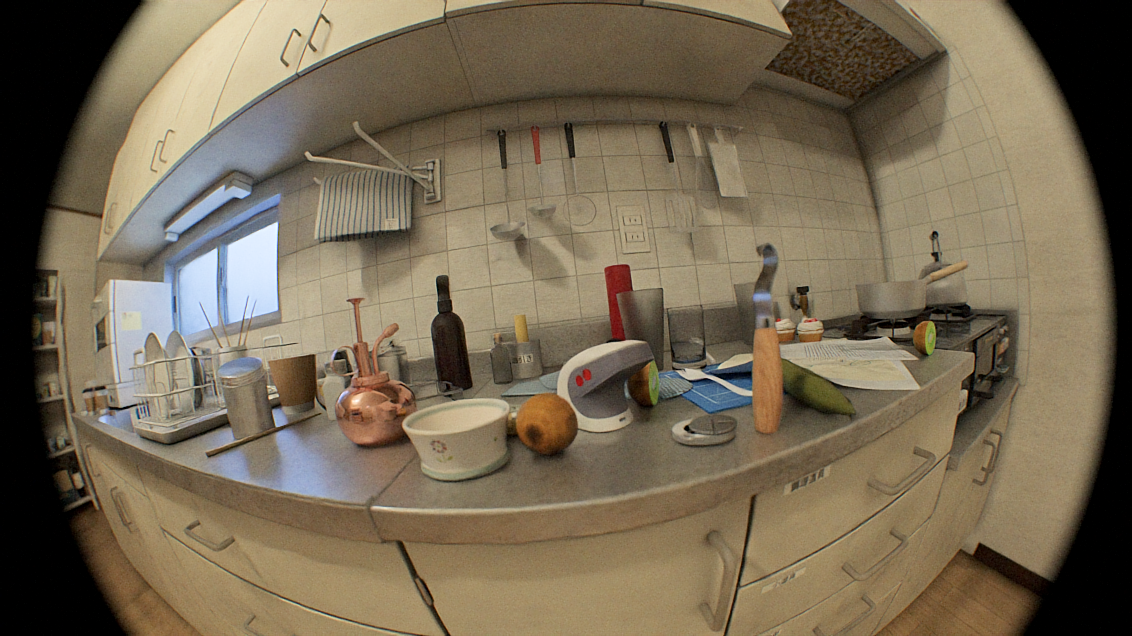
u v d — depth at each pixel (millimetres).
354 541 199
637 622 221
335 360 433
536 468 244
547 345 760
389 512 180
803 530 229
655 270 785
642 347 300
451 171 739
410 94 600
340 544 198
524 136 747
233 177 546
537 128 692
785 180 800
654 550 217
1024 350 260
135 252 478
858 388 271
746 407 307
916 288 405
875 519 241
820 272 821
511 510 186
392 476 231
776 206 801
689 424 265
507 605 212
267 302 818
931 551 278
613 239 775
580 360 311
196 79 305
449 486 217
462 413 305
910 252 709
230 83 337
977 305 444
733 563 181
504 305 766
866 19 326
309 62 366
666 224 782
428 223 743
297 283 719
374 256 736
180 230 585
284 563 194
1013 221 252
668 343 778
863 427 202
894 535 238
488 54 530
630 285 632
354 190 623
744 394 337
